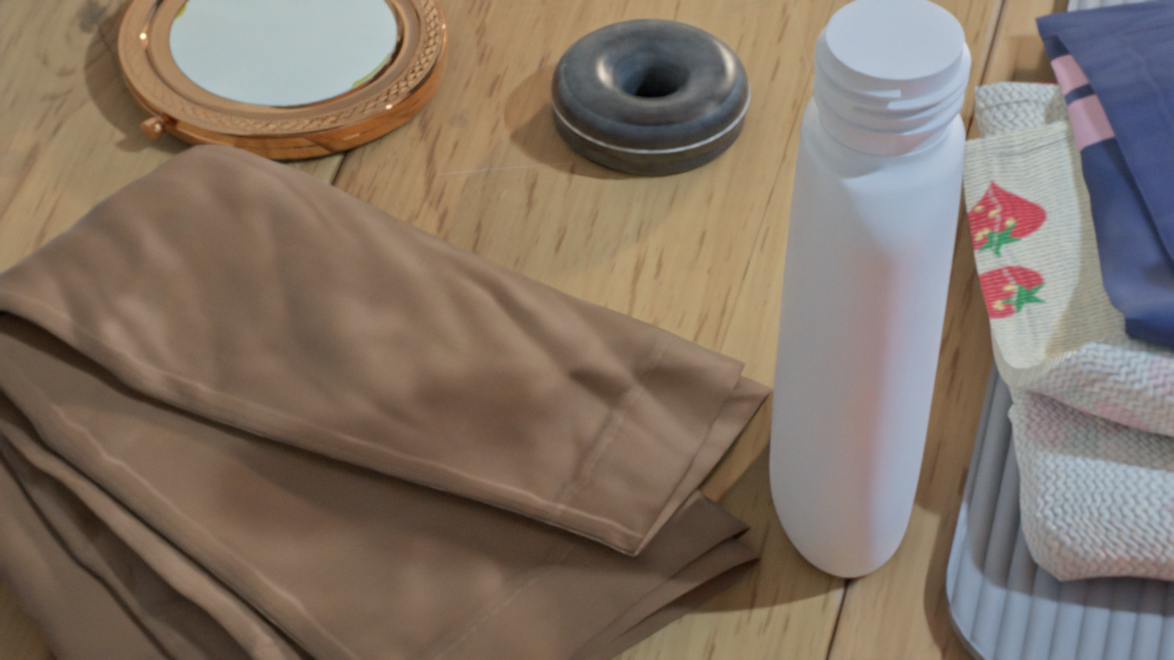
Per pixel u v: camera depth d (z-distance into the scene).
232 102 0.653
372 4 0.675
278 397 0.584
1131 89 0.632
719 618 0.571
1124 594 0.569
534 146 0.657
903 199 0.496
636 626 0.568
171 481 0.572
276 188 0.615
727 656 0.565
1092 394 0.564
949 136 0.503
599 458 0.579
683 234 0.639
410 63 0.660
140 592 0.559
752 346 0.618
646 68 0.659
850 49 0.485
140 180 0.614
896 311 0.509
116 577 0.561
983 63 0.677
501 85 0.670
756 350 0.617
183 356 0.590
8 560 0.562
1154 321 0.556
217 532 0.564
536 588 0.559
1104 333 0.590
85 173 0.651
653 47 0.657
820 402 0.535
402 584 0.558
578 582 0.560
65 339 0.582
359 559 0.561
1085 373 0.563
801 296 0.525
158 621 0.555
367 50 0.664
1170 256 0.592
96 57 0.675
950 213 0.503
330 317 0.595
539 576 0.560
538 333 0.599
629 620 0.558
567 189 0.648
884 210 0.496
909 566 0.579
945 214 0.501
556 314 0.604
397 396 0.584
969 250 0.636
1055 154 0.630
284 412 0.581
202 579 0.556
